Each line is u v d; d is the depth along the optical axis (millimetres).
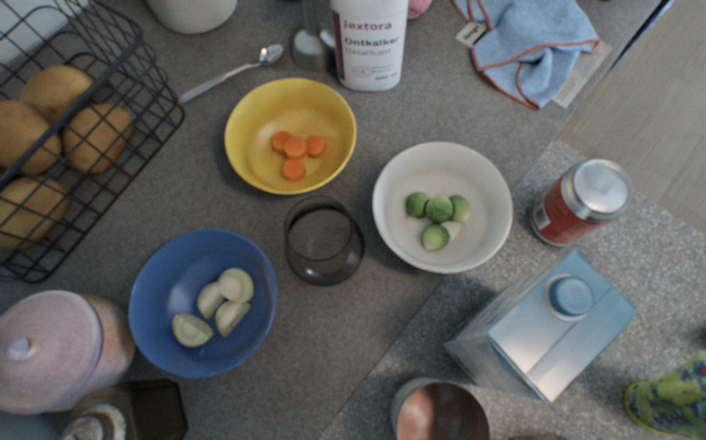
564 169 537
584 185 409
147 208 524
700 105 1611
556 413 446
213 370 407
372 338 473
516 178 534
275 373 461
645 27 1054
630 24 610
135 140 555
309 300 487
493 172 469
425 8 585
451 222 507
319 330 476
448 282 492
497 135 553
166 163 544
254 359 466
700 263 497
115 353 409
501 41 586
